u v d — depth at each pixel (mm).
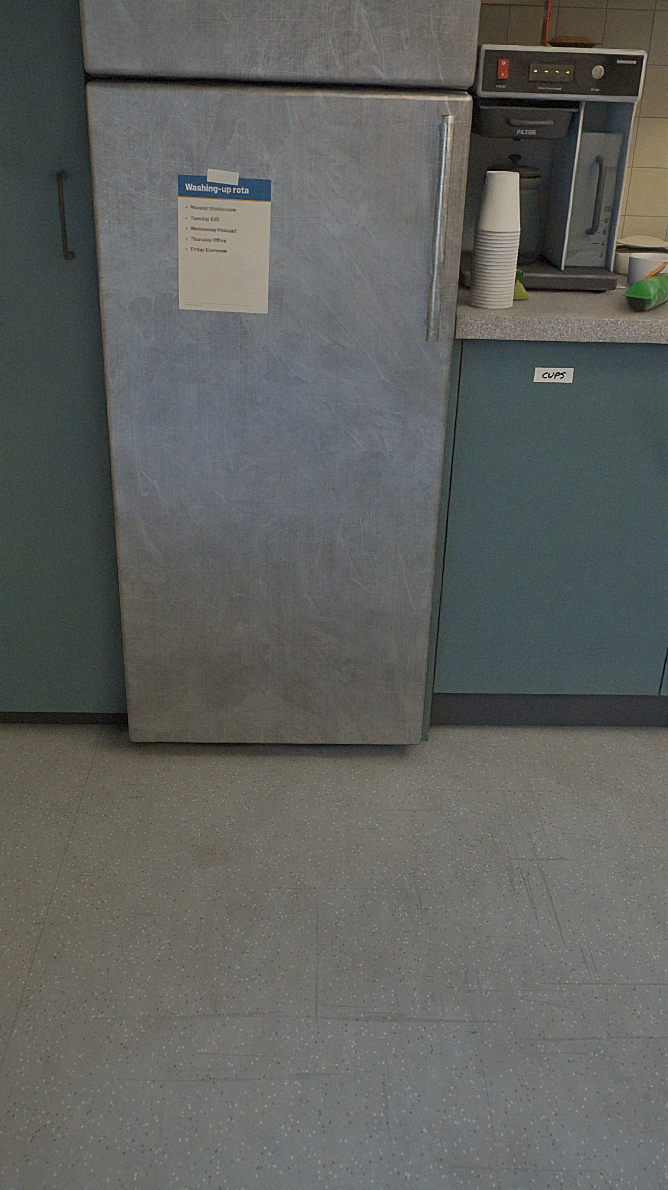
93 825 1988
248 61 1606
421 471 1911
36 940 1726
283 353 1808
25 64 1670
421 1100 1480
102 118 1636
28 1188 1347
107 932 1746
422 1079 1511
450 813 2053
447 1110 1467
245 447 1882
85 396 1913
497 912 1816
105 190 1683
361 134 1656
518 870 1913
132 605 2017
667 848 1980
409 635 2064
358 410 1857
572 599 2126
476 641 2163
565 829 2021
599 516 2046
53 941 1725
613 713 2330
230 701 2120
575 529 2057
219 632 2049
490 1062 1540
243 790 2098
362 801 2078
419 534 1967
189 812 2031
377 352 1812
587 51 1873
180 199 1692
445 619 2138
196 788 2099
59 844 1937
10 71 1674
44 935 1736
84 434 1945
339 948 1730
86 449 1958
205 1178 1367
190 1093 1479
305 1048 1552
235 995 1636
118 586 2087
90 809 2030
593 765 2211
